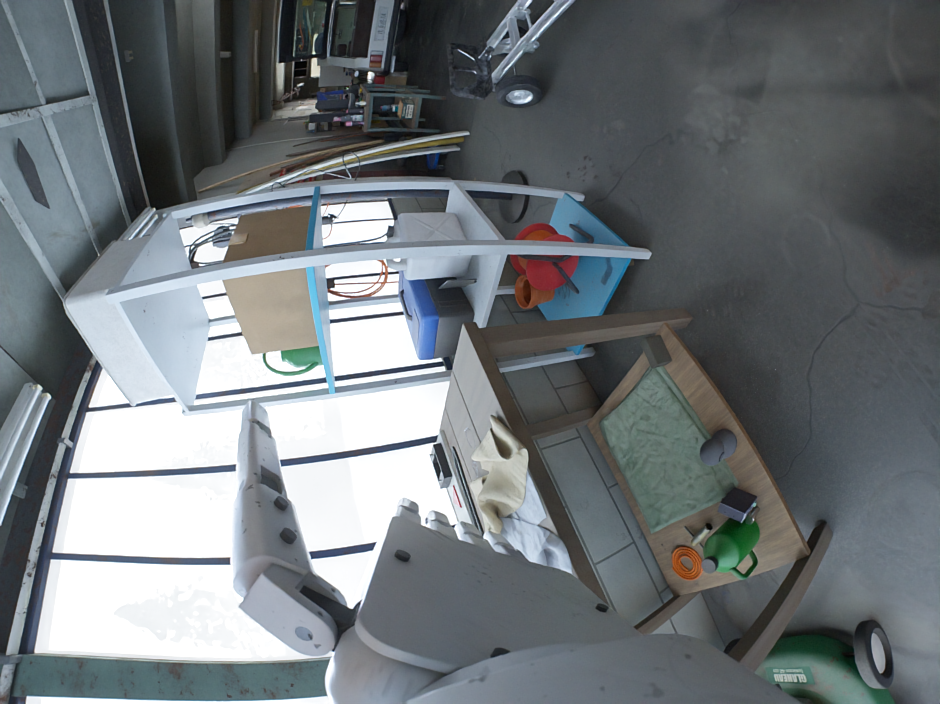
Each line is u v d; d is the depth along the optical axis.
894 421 0.335
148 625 0.465
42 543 0.407
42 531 0.418
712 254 0.846
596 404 1.452
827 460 0.506
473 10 1.873
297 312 0.905
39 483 0.525
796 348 0.612
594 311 1.279
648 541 0.976
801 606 0.470
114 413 0.894
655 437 0.957
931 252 0.233
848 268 0.434
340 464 1.098
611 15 0.848
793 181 0.522
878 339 0.378
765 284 0.686
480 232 0.987
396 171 3.469
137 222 1.417
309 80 10.399
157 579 0.583
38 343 0.680
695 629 0.755
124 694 0.274
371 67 3.473
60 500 0.542
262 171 3.946
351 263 1.894
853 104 0.292
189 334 0.950
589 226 1.220
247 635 0.593
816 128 0.404
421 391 1.387
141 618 0.468
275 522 0.064
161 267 0.735
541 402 1.407
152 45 1.340
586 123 1.226
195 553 0.708
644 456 1.004
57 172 0.698
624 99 0.989
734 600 0.714
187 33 2.164
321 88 10.929
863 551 0.349
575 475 1.193
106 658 0.313
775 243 0.629
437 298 1.117
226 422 1.075
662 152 0.920
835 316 0.489
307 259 0.695
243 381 1.218
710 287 0.877
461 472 0.829
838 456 0.475
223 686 0.427
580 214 1.254
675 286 1.013
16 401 0.477
